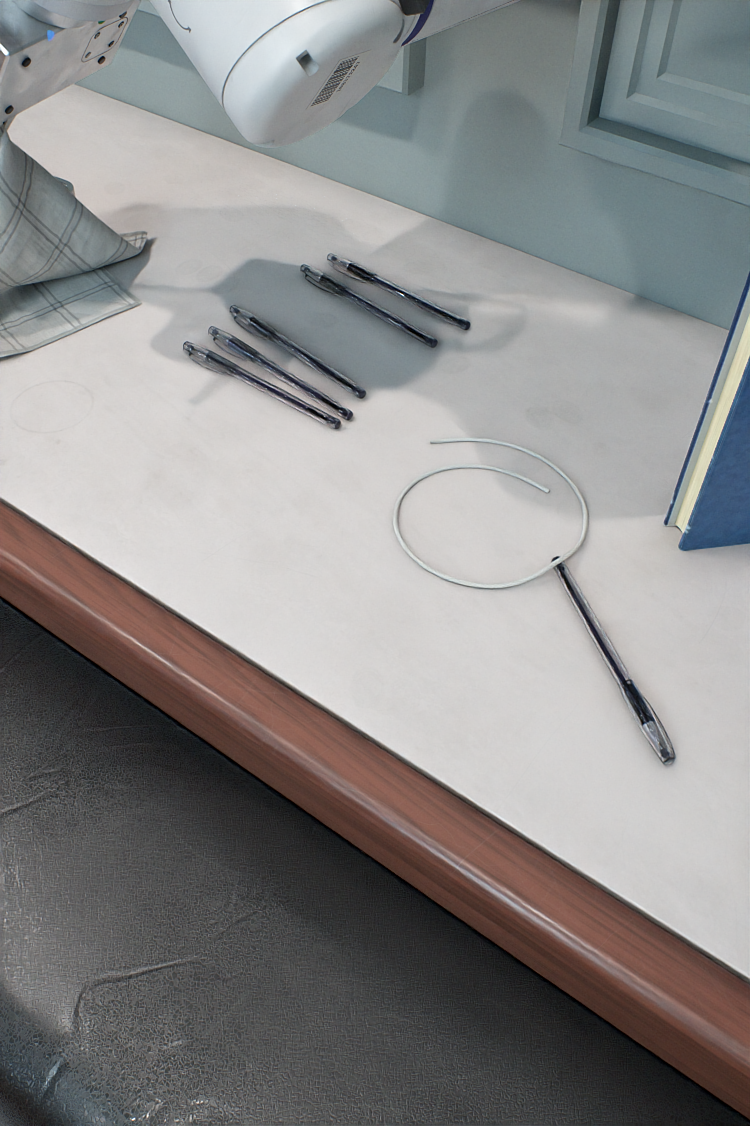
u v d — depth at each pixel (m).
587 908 0.452
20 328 0.752
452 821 0.481
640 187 0.743
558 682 0.541
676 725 0.523
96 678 0.606
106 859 0.516
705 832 0.482
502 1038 0.460
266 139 0.491
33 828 0.528
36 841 0.523
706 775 0.503
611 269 0.802
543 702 0.532
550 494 0.641
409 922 0.502
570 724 0.523
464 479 0.649
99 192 0.899
